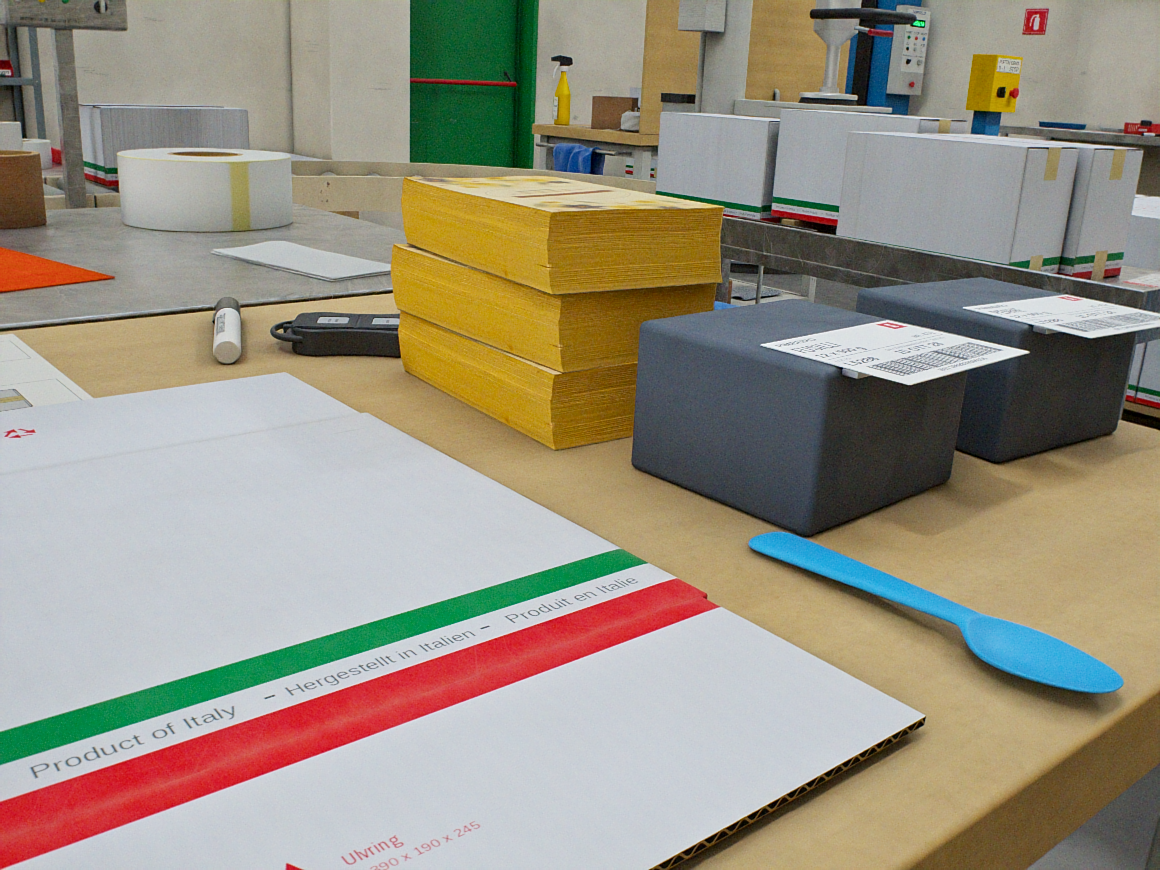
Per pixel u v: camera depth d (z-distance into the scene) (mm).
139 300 859
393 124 5753
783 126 2626
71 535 413
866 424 467
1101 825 1611
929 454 513
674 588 394
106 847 250
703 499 500
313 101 5645
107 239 1145
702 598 388
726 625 369
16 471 475
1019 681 355
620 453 557
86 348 710
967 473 551
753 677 337
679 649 352
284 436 536
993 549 459
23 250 1059
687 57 3851
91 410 561
